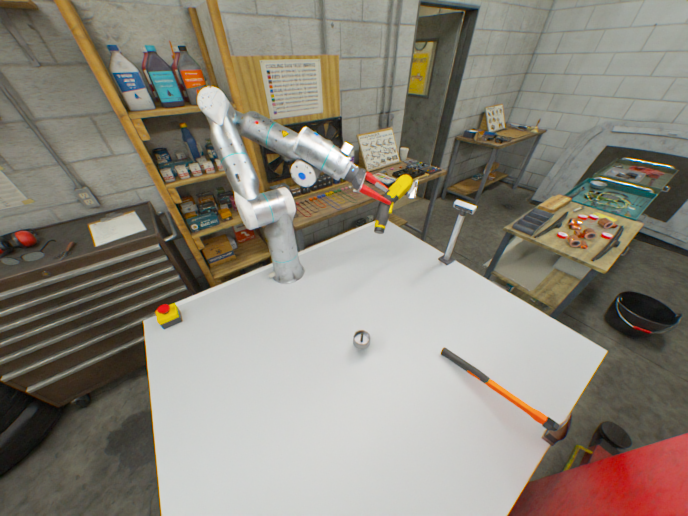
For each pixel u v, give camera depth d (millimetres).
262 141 943
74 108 1213
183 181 1295
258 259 1854
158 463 641
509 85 3325
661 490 429
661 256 2626
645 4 2489
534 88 3402
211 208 1579
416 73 4650
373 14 1812
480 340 903
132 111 1101
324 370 824
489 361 841
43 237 1264
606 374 1674
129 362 1559
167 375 818
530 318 976
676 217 2713
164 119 1420
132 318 1423
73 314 1227
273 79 1532
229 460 643
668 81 2555
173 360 858
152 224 1351
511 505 574
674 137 2620
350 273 1190
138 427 1466
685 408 1512
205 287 2168
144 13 1181
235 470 628
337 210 1689
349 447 661
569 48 3004
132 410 1538
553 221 1582
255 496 590
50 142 1223
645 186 1995
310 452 654
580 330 1940
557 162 3363
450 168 3428
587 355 854
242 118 917
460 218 1082
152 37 1234
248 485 605
